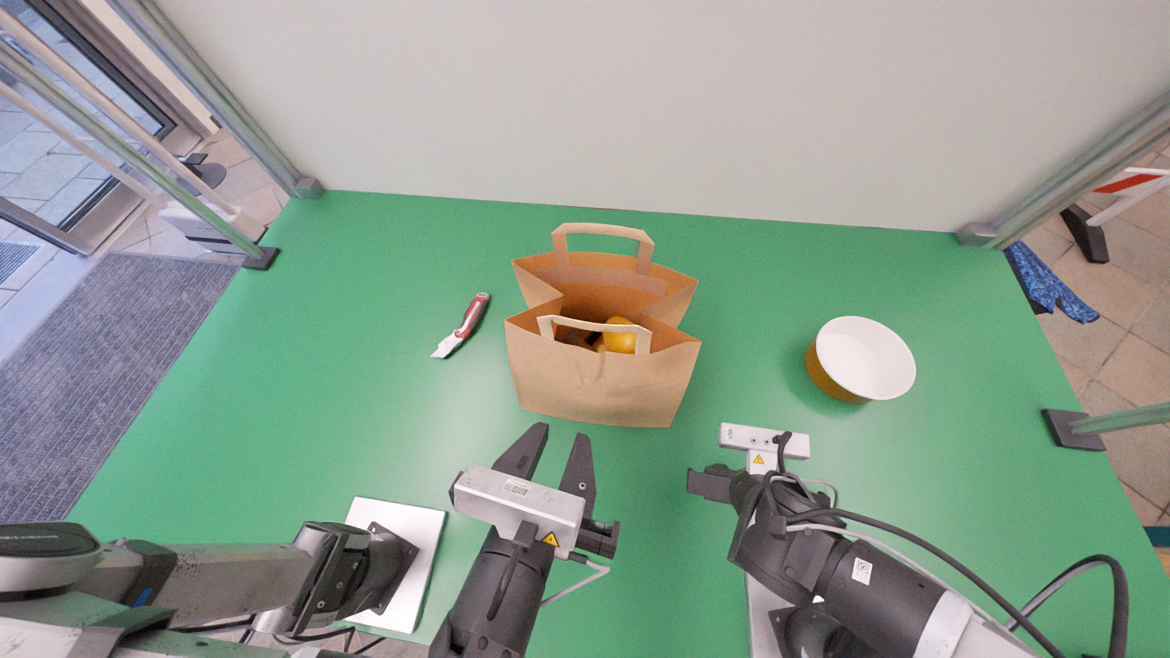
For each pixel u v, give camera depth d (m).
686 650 0.482
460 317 0.740
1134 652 0.461
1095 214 1.780
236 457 0.628
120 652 0.173
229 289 0.801
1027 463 0.567
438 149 0.783
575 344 0.599
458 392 0.665
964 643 0.206
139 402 1.538
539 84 0.633
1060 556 0.510
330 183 0.921
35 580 0.181
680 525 0.549
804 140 0.653
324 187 0.937
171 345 1.663
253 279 0.811
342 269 0.813
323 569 0.389
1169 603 0.482
